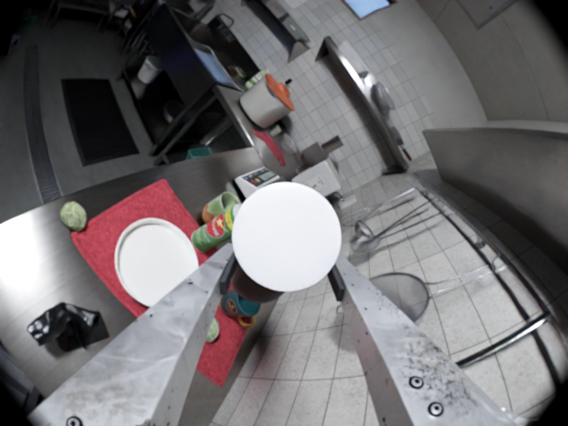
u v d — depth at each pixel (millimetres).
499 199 355
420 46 1037
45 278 203
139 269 375
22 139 556
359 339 51
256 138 1195
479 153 379
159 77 1604
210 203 579
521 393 77
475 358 166
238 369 460
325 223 75
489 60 651
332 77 1359
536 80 376
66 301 223
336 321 480
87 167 968
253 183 819
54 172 753
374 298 60
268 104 1148
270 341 536
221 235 490
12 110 463
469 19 562
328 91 1410
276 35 1342
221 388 391
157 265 416
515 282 223
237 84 1338
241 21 1359
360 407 237
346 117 1441
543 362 79
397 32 1054
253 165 1023
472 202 520
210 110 1371
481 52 673
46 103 712
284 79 1473
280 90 1148
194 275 67
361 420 212
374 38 1136
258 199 75
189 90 1125
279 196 76
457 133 454
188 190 607
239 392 389
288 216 75
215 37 1442
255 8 1278
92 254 303
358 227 732
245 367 472
